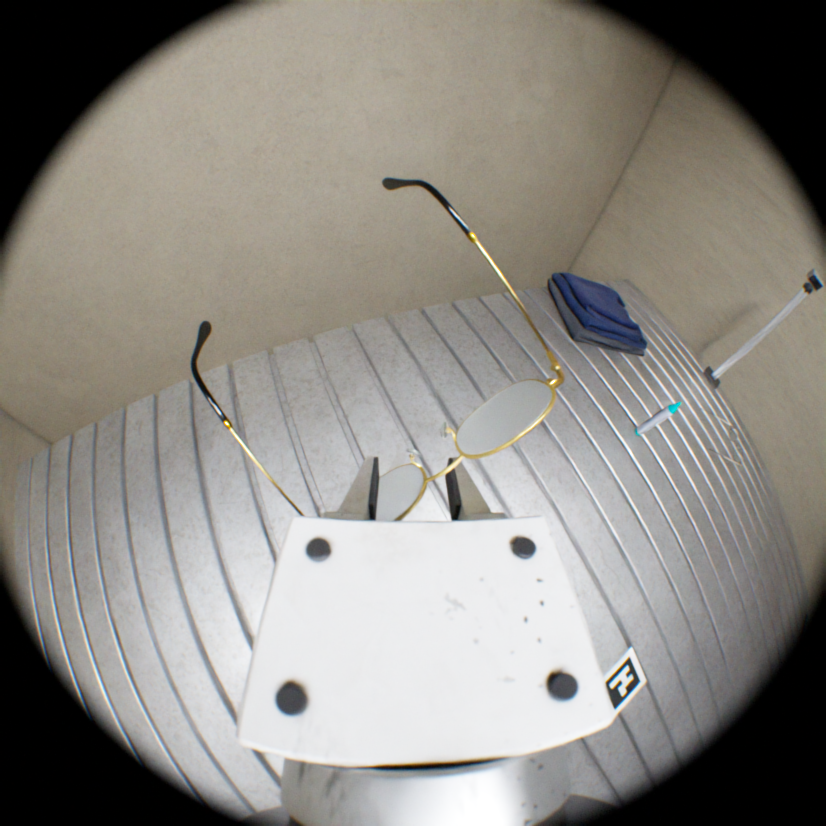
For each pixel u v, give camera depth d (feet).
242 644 0.617
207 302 2.058
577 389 1.354
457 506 0.347
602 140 2.011
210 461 0.895
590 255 3.642
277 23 0.555
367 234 2.318
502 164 2.110
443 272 3.153
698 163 1.559
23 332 0.924
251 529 0.814
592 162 2.292
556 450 1.148
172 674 0.484
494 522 0.232
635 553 0.947
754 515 1.135
